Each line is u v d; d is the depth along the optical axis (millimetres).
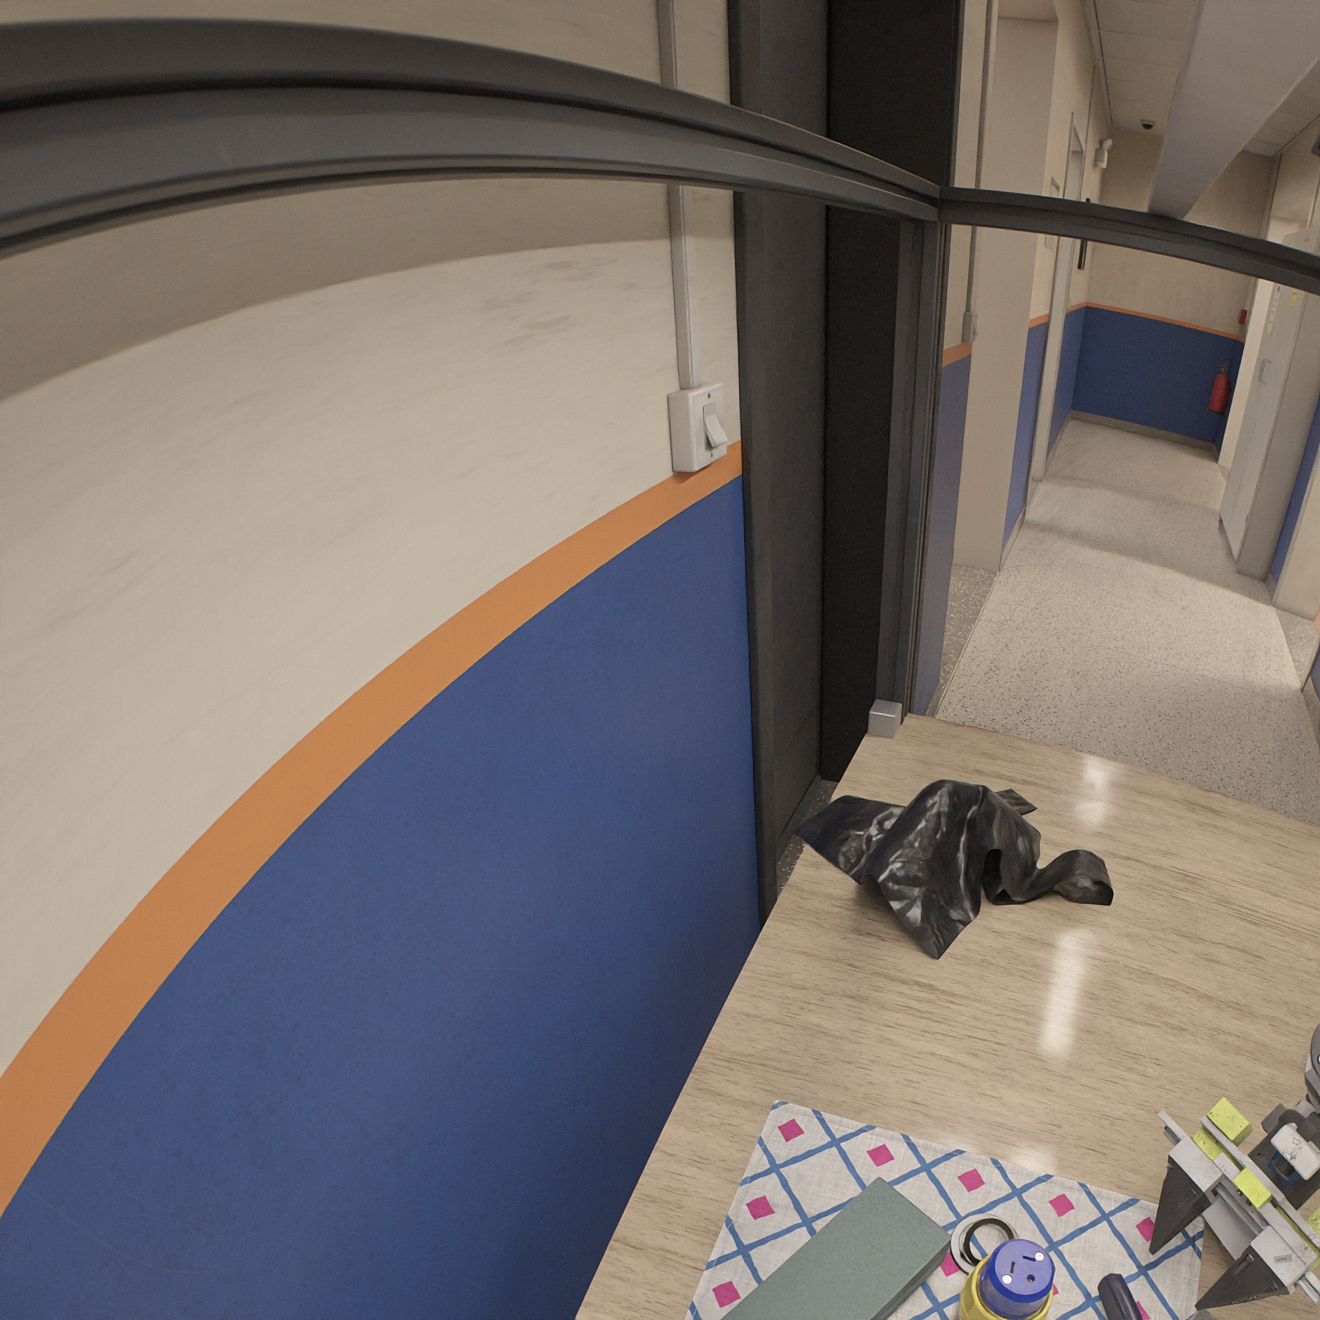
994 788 1006
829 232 996
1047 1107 754
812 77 699
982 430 2557
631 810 759
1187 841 964
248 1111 412
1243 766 2306
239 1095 402
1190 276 4063
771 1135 739
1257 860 952
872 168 353
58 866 254
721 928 1114
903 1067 776
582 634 572
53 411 161
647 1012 953
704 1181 717
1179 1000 823
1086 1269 671
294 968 417
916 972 837
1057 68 1297
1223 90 120
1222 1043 794
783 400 1156
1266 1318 645
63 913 263
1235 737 2403
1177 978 839
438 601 413
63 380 157
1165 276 4140
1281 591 3062
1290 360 2365
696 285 479
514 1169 748
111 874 281
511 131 136
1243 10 69
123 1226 338
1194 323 4396
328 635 348
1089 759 1053
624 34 251
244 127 79
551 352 386
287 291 214
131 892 295
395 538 358
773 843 1182
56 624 208
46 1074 276
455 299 297
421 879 503
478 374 345
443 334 306
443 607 420
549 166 167
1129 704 2468
